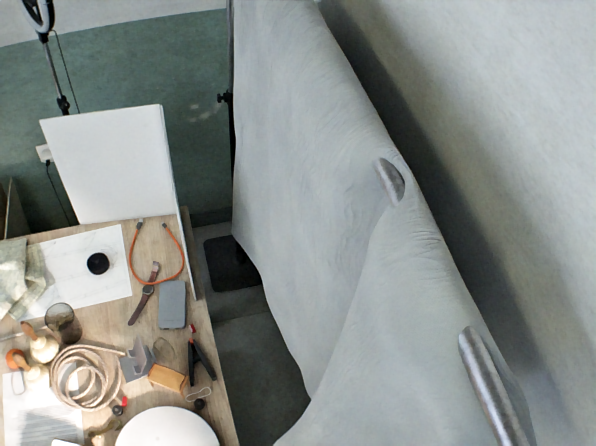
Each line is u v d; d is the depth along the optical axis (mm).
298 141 667
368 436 646
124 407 1166
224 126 1954
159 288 1372
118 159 1302
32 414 1123
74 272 1376
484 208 648
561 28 441
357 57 967
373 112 544
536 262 557
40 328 1256
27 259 1380
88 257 1410
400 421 552
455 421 406
